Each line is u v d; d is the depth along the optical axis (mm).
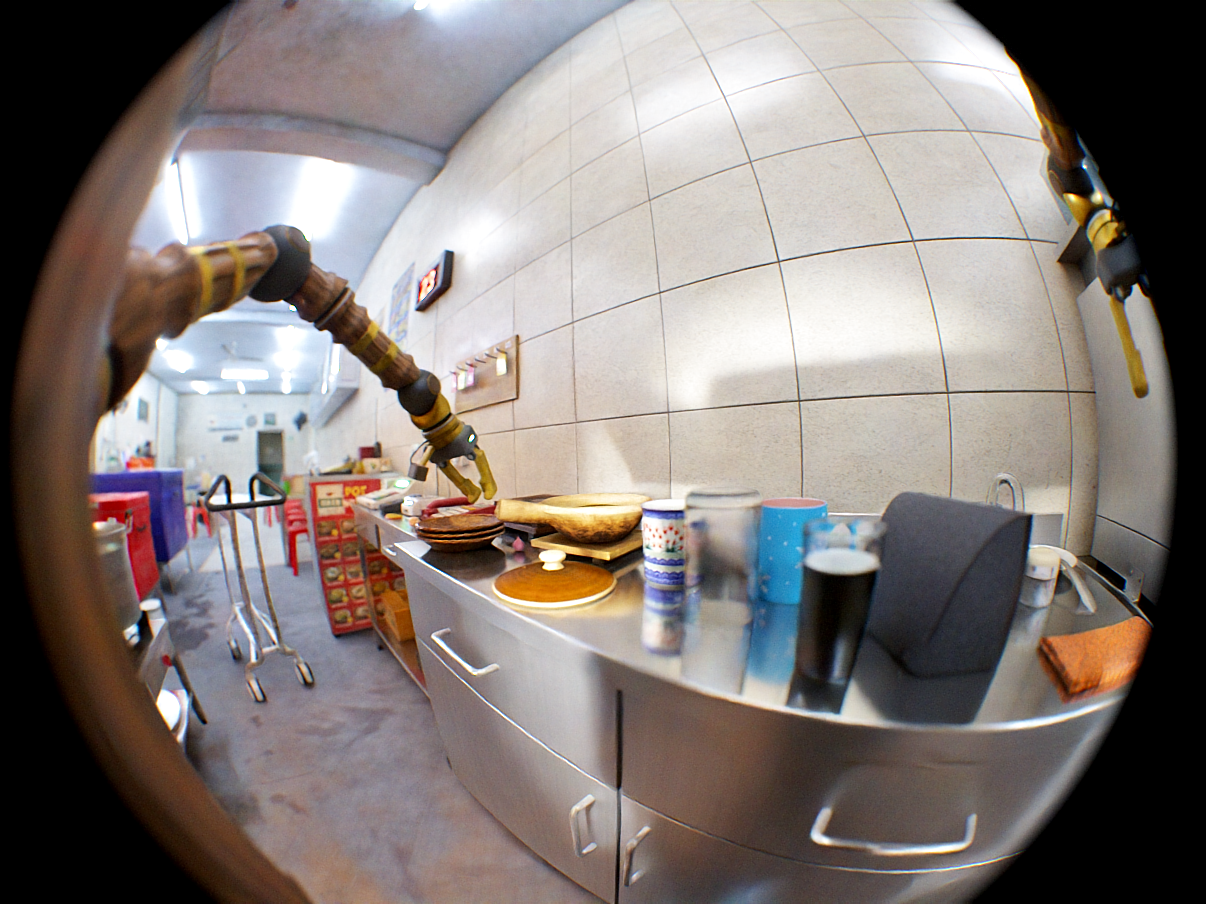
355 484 1846
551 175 1092
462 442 543
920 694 156
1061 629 97
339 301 341
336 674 1316
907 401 479
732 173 654
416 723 1101
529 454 1190
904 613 220
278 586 2273
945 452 431
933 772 106
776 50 452
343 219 2307
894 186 407
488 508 1117
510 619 422
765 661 269
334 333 367
